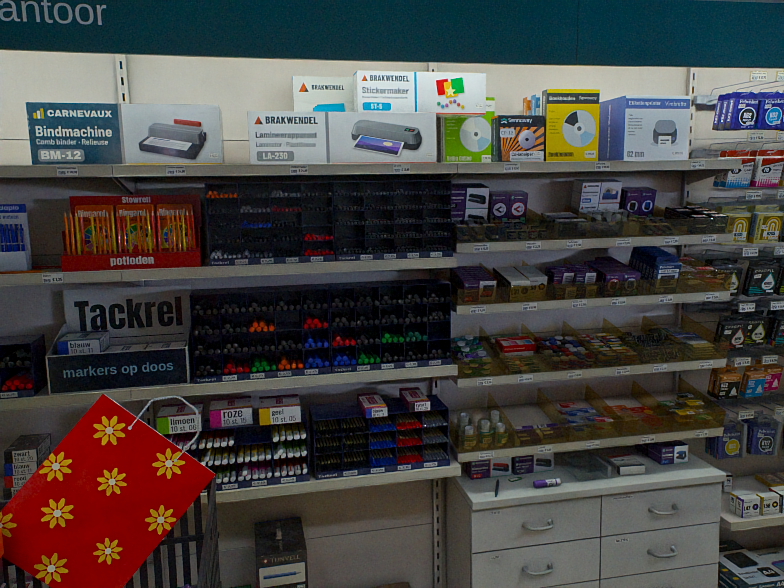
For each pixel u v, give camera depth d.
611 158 2.342
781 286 2.552
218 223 2.025
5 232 1.980
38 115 1.906
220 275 2.029
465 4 1.952
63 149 1.930
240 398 2.219
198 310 2.051
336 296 2.278
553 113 2.211
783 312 2.593
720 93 2.629
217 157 2.014
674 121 2.299
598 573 2.418
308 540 2.519
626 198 2.482
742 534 2.941
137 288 2.224
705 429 2.484
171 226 2.104
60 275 1.933
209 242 2.031
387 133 2.123
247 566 2.482
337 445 2.229
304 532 2.512
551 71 2.471
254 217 2.188
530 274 2.318
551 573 2.377
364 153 2.116
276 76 2.267
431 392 2.538
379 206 2.156
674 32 2.102
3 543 1.203
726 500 2.675
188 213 2.110
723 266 2.546
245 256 2.059
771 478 2.822
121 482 1.239
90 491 1.229
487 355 2.436
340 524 2.538
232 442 2.100
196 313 2.049
